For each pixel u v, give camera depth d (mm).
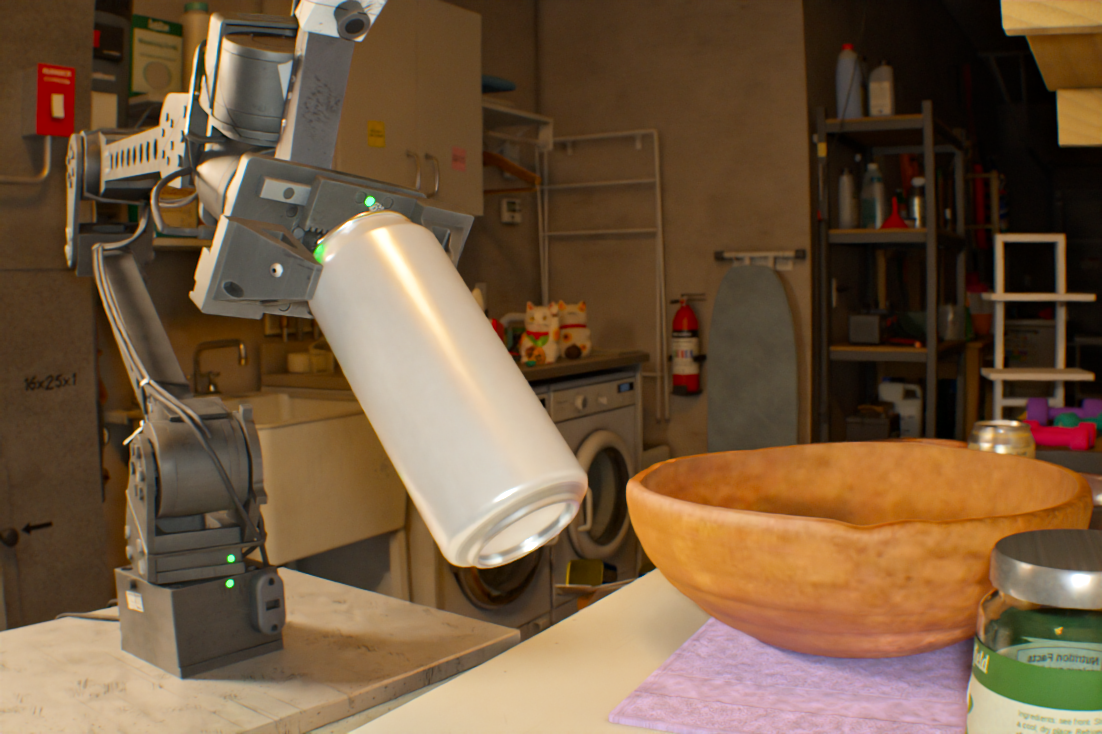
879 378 4617
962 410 4350
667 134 4149
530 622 3260
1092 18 516
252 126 529
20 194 1664
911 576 581
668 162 4157
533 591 3266
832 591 597
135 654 747
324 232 496
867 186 4163
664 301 4169
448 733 588
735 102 3991
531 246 4425
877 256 4582
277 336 3173
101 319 2605
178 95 596
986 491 826
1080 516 623
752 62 3941
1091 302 10013
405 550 2791
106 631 804
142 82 2503
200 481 699
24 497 1687
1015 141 10303
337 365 3348
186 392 780
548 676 681
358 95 2978
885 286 4583
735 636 739
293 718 650
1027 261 10347
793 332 3797
